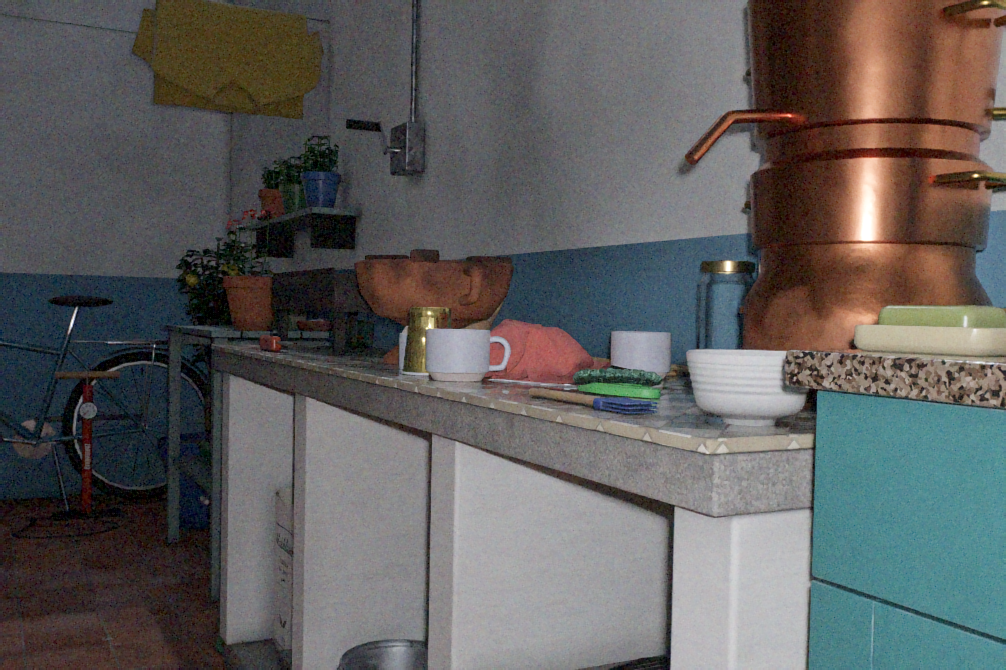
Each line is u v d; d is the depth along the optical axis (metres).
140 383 4.667
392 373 1.445
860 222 0.966
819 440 0.677
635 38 1.809
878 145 0.970
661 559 1.363
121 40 4.577
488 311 1.715
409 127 2.654
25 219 4.423
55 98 4.460
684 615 0.818
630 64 1.823
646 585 1.353
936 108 0.956
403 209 2.815
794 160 1.009
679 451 0.793
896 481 0.620
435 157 2.615
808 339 0.988
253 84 3.296
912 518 0.609
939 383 0.574
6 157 4.380
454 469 1.222
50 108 4.453
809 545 0.799
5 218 4.386
